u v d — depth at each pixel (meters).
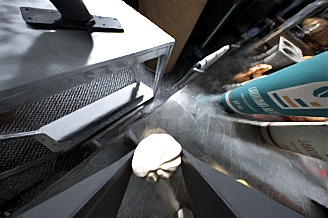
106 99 0.674
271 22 0.779
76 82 0.176
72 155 0.662
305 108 0.064
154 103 1.033
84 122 0.577
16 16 0.158
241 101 0.105
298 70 0.064
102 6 0.240
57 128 0.527
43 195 0.054
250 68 0.214
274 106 0.079
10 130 0.622
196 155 0.092
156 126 0.092
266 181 0.103
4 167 0.553
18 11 0.163
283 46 0.226
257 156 0.114
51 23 0.162
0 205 0.474
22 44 0.142
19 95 0.132
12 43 0.138
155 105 1.026
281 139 0.111
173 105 0.108
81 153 0.681
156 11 0.530
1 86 0.114
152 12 0.544
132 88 0.775
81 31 0.186
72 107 0.783
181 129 0.098
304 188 0.115
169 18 0.554
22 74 0.126
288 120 0.155
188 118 0.107
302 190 0.113
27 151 0.606
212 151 0.099
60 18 0.173
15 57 0.132
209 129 0.109
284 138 0.109
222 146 0.105
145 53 0.239
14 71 0.125
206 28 1.781
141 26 0.255
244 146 0.114
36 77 0.129
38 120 0.685
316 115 0.065
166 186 0.074
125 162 0.051
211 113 0.120
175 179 0.078
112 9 0.247
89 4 0.228
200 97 0.127
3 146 0.585
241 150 0.110
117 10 0.252
